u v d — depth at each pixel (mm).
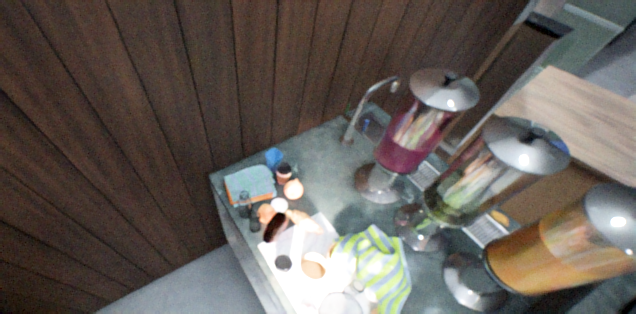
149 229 1378
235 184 1173
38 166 821
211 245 1917
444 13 1212
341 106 1378
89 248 1255
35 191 883
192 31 740
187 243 1709
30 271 1176
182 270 1941
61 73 664
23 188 852
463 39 1459
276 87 1055
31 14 565
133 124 871
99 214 1113
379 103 1544
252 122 1142
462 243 1047
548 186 1377
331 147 1321
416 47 1305
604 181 1196
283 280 1000
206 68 846
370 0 956
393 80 1093
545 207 1438
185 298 1841
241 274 1909
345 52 1094
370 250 983
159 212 1308
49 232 1053
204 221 1598
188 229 1577
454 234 1067
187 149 1076
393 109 1687
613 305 755
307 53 1000
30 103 681
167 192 1221
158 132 943
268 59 935
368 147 1311
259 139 1254
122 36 668
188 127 992
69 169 882
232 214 1155
